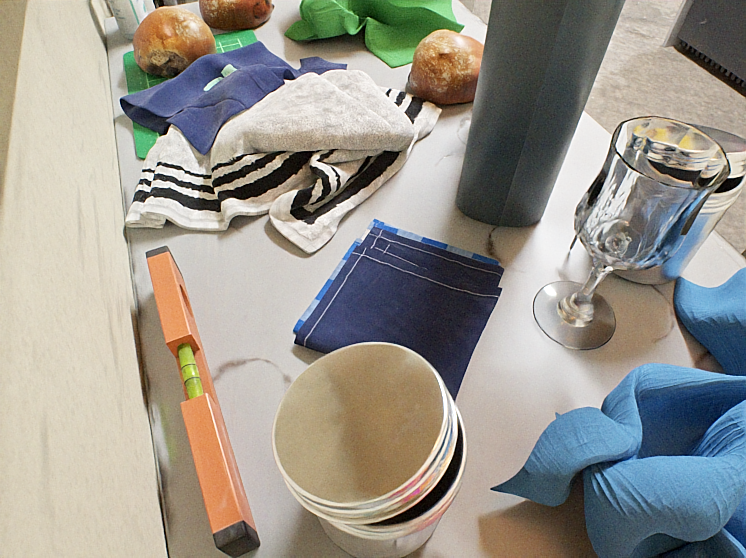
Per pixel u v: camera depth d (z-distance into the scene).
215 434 0.291
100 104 0.507
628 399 0.296
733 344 0.346
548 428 0.284
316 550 0.289
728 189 0.369
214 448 0.286
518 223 0.443
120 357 0.321
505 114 0.350
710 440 0.291
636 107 2.135
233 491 0.272
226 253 0.429
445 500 0.214
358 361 0.248
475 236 0.444
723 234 1.674
